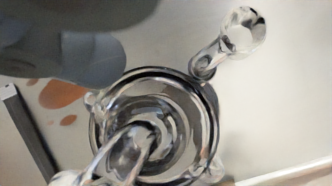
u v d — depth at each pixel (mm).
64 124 210
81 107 211
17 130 210
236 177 219
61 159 213
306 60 214
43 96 209
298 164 220
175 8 208
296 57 214
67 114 211
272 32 212
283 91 215
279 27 212
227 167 218
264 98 215
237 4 209
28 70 57
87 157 213
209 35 210
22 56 52
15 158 211
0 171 212
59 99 209
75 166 214
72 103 210
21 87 208
